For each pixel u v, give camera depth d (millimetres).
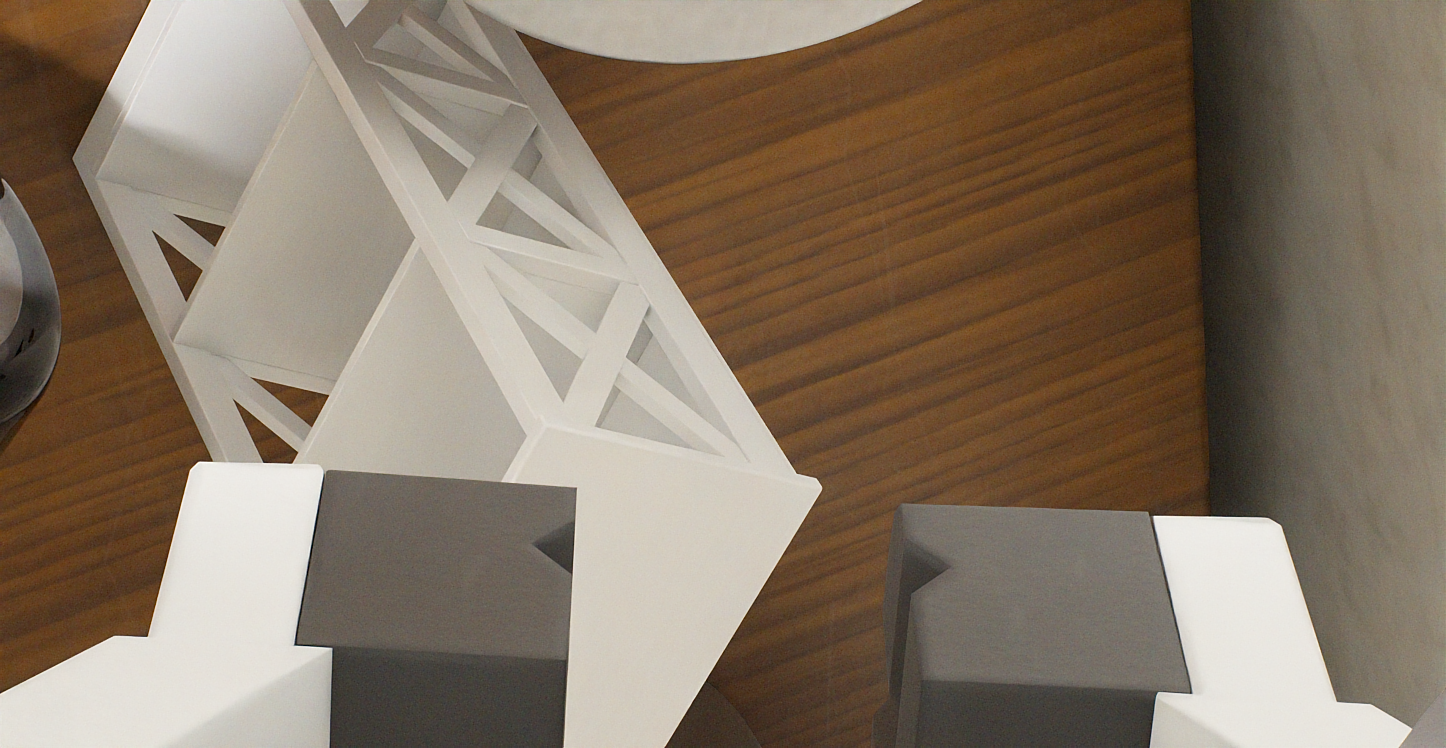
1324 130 453
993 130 440
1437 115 422
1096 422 472
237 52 390
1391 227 444
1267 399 498
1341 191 454
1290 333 483
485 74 374
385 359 346
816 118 430
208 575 145
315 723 141
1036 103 440
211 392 369
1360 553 485
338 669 142
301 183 368
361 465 352
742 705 478
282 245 371
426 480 154
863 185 437
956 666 143
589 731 338
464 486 153
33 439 416
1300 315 478
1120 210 453
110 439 420
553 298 349
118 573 431
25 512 422
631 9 343
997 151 442
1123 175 451
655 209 429
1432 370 446
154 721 134
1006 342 459
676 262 434
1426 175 430
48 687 136
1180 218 458
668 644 336
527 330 350
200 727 134
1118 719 142
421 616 144
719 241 435
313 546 148
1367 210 449
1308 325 477
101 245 405
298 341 378
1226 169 486
